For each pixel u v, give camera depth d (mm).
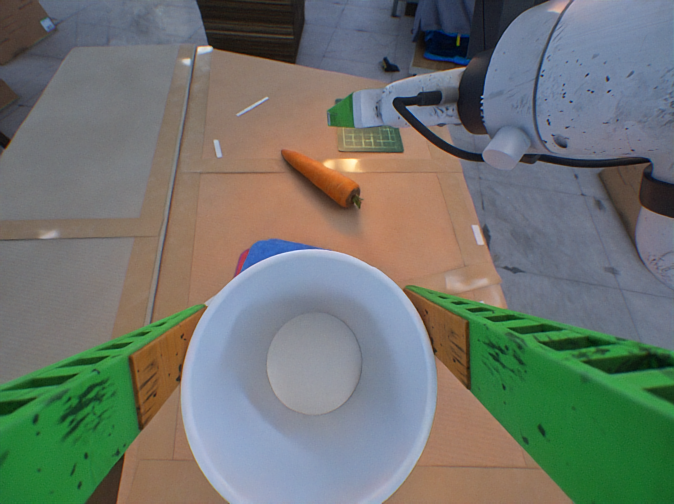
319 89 853
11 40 1904
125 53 907
